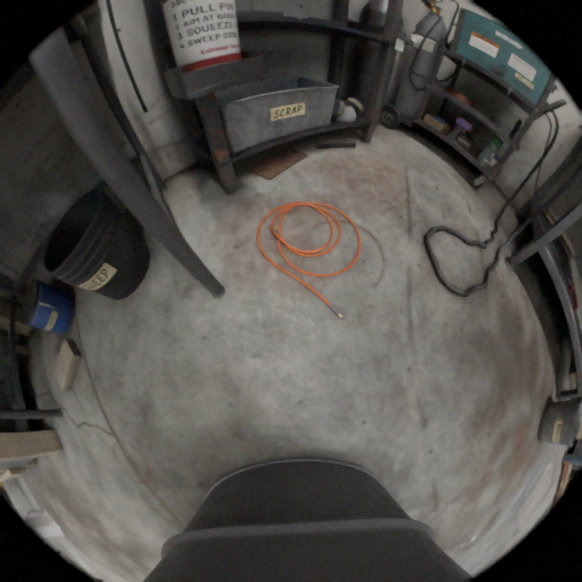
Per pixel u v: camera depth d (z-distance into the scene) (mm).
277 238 477
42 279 419
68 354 344
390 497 187
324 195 542
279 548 78
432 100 628
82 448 266
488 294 420
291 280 449
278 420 345
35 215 267
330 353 391
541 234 259
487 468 207
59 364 330
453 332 389
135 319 422
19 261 279
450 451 273
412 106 609
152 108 339
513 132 231
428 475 257
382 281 443
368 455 304
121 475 258
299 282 447
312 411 350
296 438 330
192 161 608
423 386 351
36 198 238
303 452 317
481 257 467
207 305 432
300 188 554
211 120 316
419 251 472
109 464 265
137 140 366
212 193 559
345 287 440
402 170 607
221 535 98
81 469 227
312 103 405
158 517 213
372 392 357
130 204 148
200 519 143
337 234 491
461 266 455
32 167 162
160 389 364
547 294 398
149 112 344
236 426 340
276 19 124
